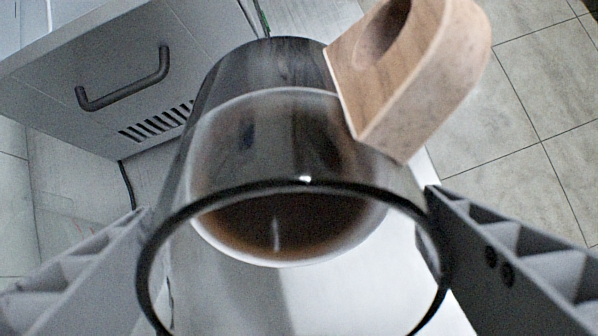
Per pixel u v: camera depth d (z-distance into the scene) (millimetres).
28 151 615
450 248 94
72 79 356
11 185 554
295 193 134
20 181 576
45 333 57
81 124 434
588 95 1269
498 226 80
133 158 570
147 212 109
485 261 75
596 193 1191
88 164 584
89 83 371
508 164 1275
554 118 1277
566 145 1248
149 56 366
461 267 88
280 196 134
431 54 78
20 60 313
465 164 1304
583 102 1267
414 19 89
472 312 82
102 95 397
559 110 1279
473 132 1323
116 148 520
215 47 388
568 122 1263
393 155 92
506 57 1360
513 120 1305
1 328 65
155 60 375
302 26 567
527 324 60
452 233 92
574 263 65
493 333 72
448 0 80
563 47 1325
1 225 509
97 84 377
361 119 92
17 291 69
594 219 1174
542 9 1374
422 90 82
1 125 571
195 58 394
